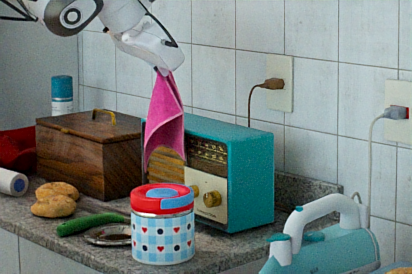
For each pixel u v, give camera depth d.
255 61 2.055
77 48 2.522
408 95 1.769
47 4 1.641
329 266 1.560
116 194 2.027
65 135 2.106
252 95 2.068
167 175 1.924
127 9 1.718
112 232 1.798
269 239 1.510
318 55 1.928
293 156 1.995
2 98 2.356
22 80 2.397
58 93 2.345
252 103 2.070
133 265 1.620
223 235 1.793
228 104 2.123
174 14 2.233
